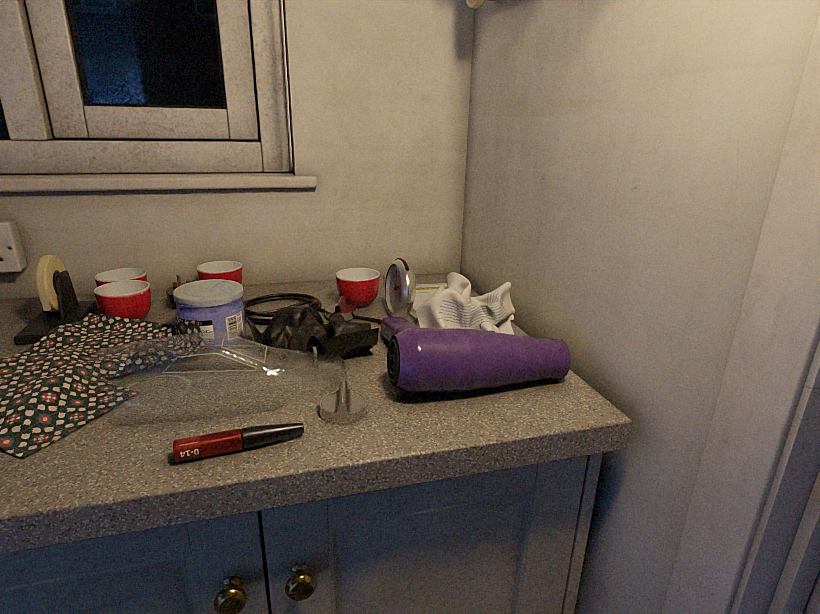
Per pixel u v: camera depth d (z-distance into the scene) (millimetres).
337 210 1035
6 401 565
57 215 907
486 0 920
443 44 980
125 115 944
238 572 566
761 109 432
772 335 424
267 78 966
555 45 720
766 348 430
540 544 681
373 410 601
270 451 524
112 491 464
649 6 545
